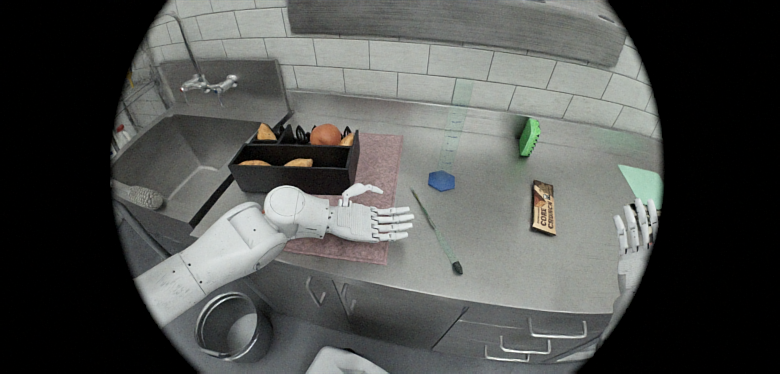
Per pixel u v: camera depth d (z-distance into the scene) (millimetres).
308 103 954
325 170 594
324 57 833
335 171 596
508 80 760
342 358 793
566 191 682
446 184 687
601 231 575
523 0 513
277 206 407
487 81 778
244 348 878
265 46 842
